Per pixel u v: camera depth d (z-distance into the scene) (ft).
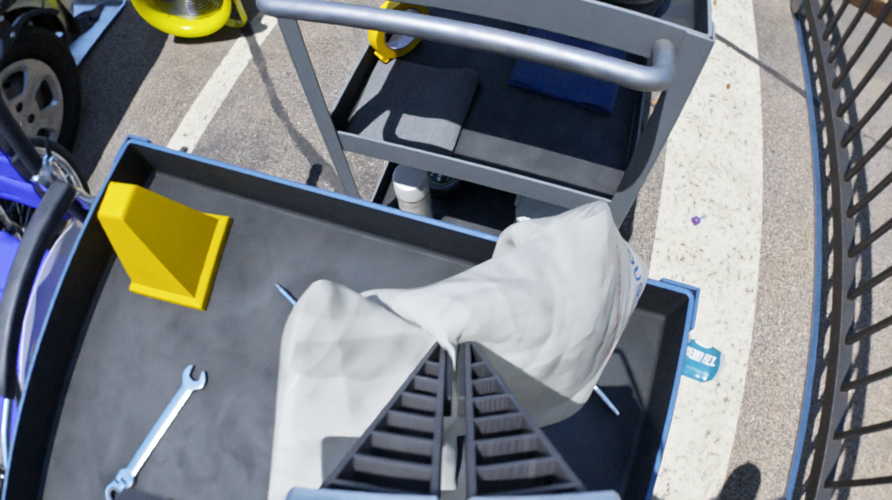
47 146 1.908
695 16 1.629
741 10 5.330
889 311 3.848
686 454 3.505
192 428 1.137
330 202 1.229
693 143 4.557
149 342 1.222
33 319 1.891
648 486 0.938
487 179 2.588
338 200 1.204
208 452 1.115
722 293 3.995
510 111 2.825
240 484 1.087
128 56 5.218
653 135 1.884
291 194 1.259
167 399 1.164
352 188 3.125
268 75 4.940
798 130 4.640
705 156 4.502
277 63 5.000
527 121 2.799
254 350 1.219
